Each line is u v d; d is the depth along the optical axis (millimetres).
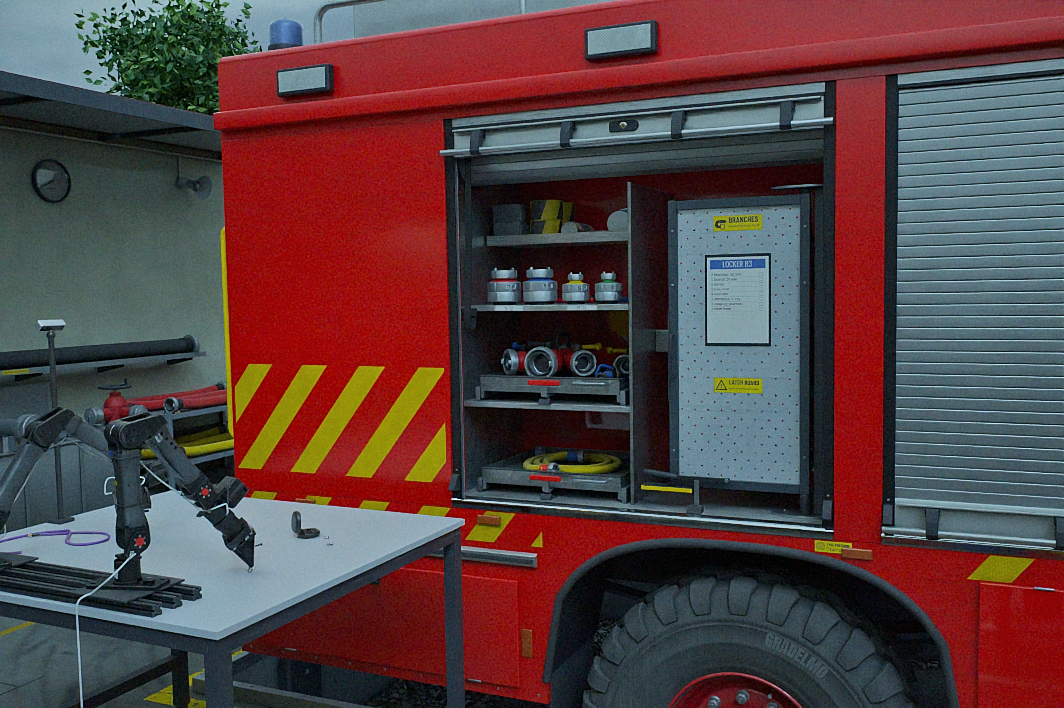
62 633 4626
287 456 3811
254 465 3881
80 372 7490
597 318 3909
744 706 3281
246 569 2655
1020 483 2770
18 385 6919
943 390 2834
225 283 3931
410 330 3539
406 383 3562
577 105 3214
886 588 2905
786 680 3120
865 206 2868
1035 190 2699
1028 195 2707
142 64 23624
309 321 3720
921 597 2885
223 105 3811
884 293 2873
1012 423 2769
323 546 2879
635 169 3287
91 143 7554
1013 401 2761
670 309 3254
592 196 3879
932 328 2835
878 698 2984
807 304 3070
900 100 2823
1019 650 2770
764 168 3596
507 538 3439
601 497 3474
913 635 3580
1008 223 2732
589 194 3884
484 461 3760
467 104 3348
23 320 7034
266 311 3800
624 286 3853
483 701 4928
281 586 2497
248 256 3816
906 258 2851
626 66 3087
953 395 2824
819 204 3053
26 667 4211
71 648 4428
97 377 7637
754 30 2960
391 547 2854
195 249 8580
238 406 3892
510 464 3802
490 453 3806
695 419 3262
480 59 3343
